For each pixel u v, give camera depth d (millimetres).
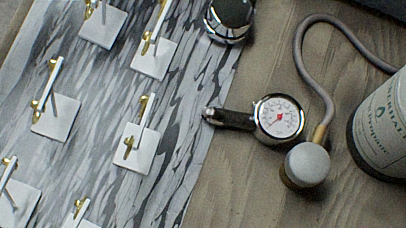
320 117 697
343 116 701
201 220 645
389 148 615
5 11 1553
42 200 627
